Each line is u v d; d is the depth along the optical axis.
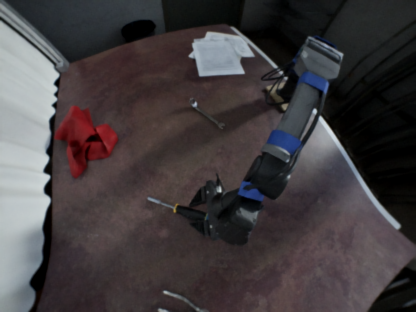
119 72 0.643
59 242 0.340
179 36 0.802
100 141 0.488
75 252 0.334
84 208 0.388
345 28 1.325
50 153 1.076
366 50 1.240
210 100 0.595
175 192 0.440
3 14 0.486
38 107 0.469
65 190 0.402
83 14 1.189
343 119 1.466
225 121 0.557
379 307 0.703
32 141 0.410
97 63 0.675
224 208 0.241
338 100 1.597
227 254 0.377
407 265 0.967
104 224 0.378
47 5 1.099
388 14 1.096
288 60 1.978
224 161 0.492
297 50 2.037
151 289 0.318
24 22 0.507
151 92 0.595
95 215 0.385
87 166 0.446
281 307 0.316
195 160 0.486
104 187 0.424
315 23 1.517
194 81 0.635
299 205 0.445
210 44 0.770
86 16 1.206
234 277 0.349
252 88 0.643
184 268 0.352
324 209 0.441
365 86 0.987
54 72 0.604
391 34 1.102
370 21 1.171
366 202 0.456
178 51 0.729
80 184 0.417
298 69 0.268
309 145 0.543
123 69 0.653
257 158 0.244
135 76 0.633
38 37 0.536
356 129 1.427
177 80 0.632
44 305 0.293
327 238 0.400
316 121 0.229
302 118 0.235
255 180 0.229
